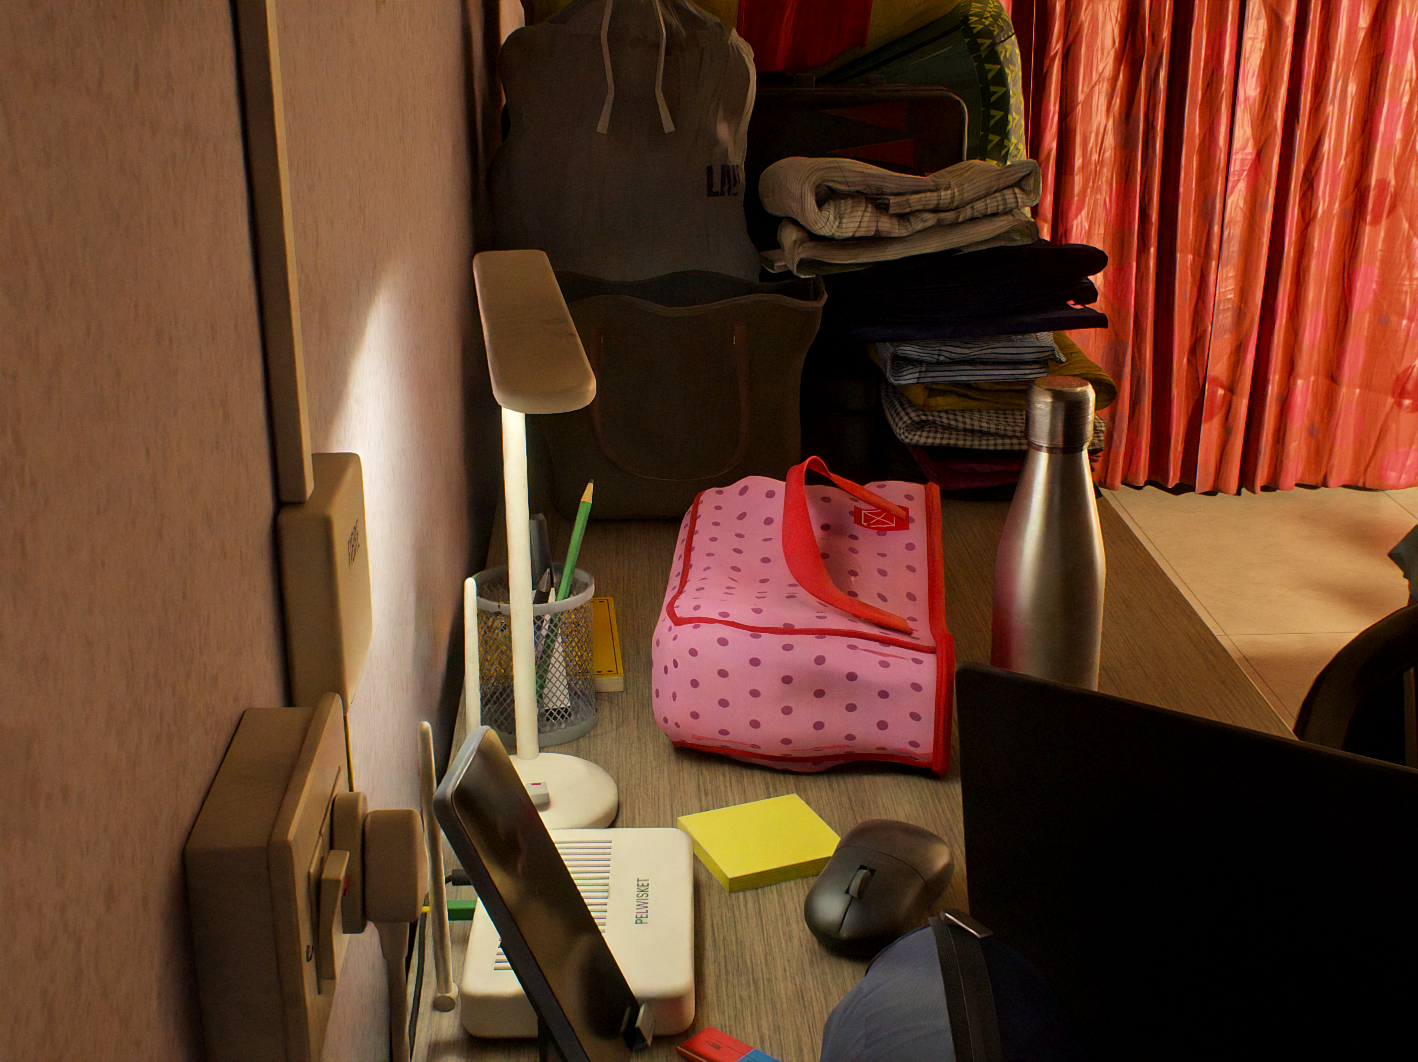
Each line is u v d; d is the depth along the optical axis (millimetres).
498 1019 877
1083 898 805
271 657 682
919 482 1671
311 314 785
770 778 1148
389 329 1044
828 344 1807
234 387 627
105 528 469
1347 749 1364
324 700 628
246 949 552
